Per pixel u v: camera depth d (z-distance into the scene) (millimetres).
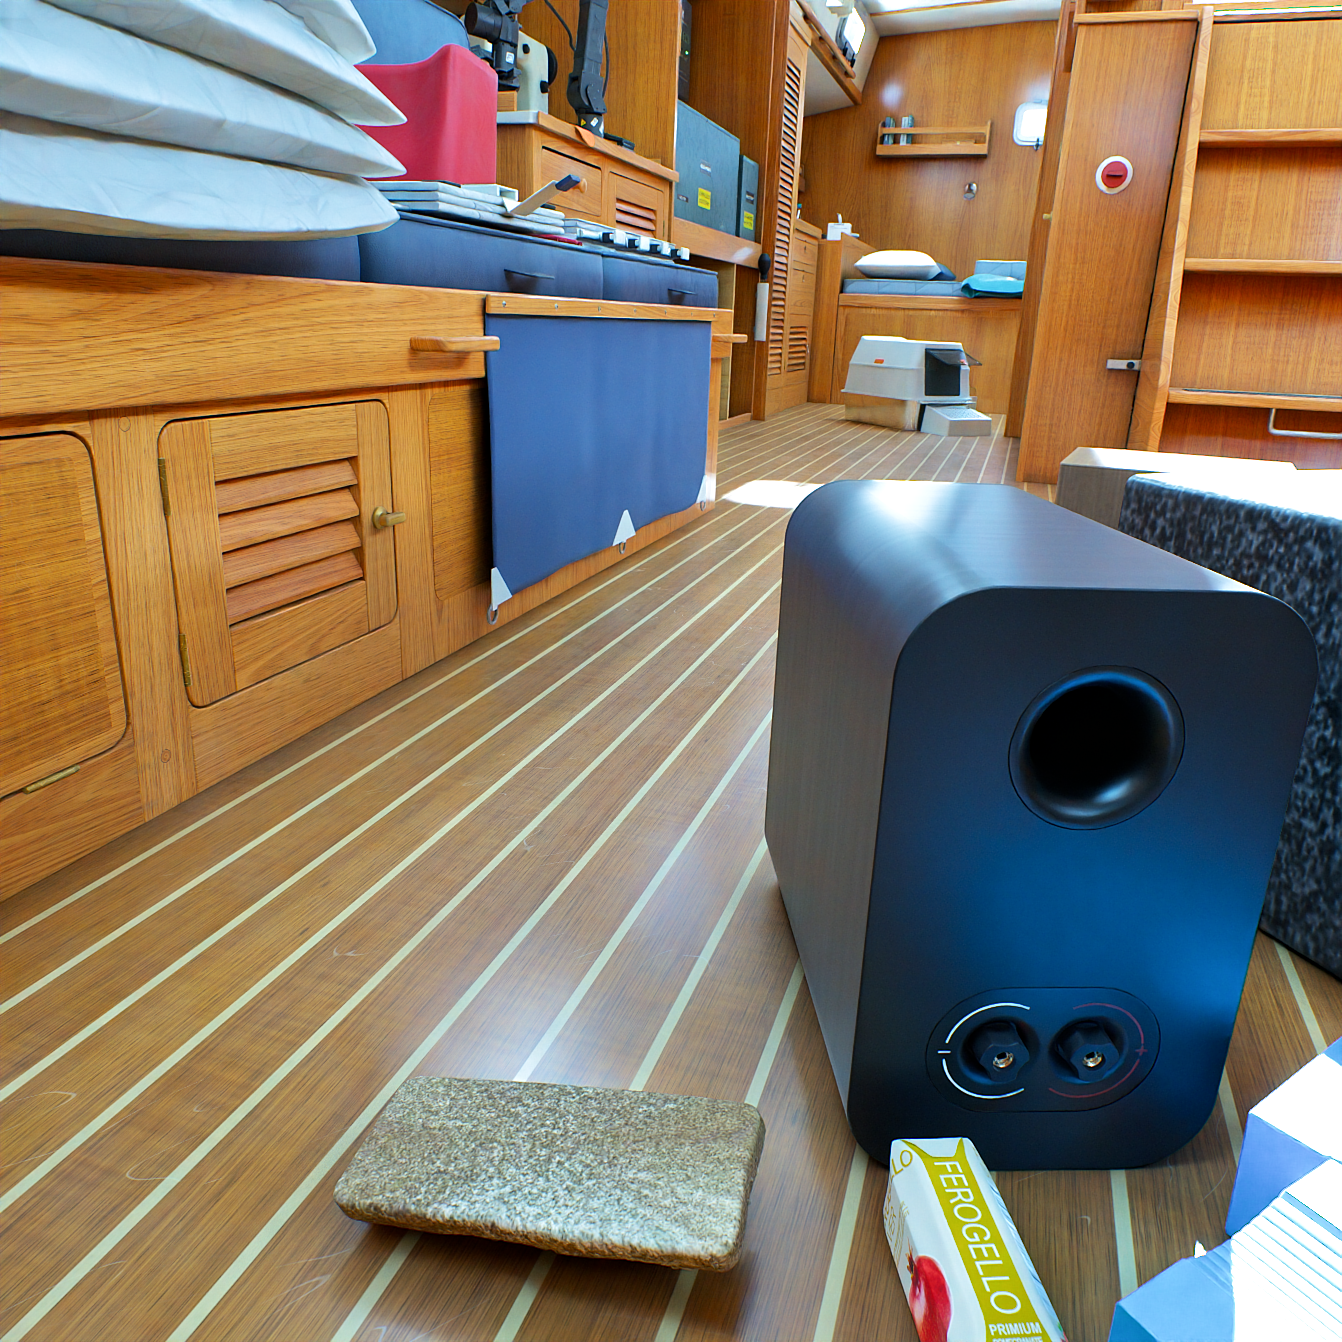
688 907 694
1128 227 2482
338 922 662
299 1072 531
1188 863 438
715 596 1476
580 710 1032
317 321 859
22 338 610
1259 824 434
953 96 5880
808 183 6241
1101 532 509
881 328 4958
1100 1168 489
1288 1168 423
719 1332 403
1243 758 424
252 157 718
